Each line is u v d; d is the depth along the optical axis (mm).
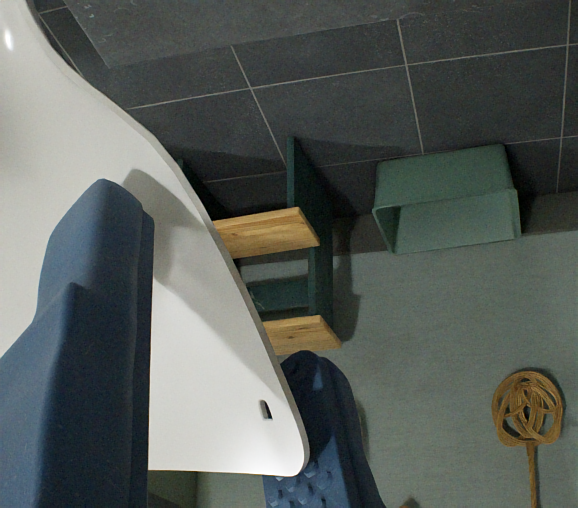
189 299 145
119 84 2077
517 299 2448
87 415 87
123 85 2081
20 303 170
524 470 2254
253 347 134
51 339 97
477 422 2342
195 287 142
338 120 2211
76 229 125
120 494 83
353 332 2548
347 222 2676
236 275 132
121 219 126
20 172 155
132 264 119
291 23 484
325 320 2361
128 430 91
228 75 2045
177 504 2320
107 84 2077
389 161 2373
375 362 2493
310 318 2248
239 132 2268
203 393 149
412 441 2372
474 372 2400
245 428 142
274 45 1941
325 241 2468
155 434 159
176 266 144
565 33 1864
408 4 467
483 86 2061
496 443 2304
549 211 2507
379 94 2105
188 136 2288
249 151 2353
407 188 2313
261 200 2601
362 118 2201
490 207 2521
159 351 155
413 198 2292
